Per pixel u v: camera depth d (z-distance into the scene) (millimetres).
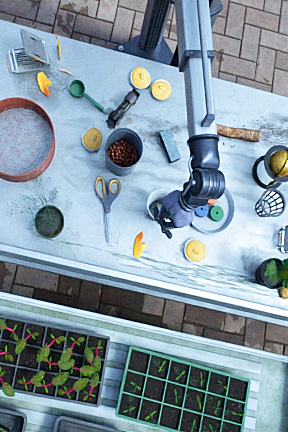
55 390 1359
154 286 1287
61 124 1456
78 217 1398
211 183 1041
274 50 2616
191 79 1097
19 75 1474
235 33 2606
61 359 1328
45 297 2156
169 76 1542
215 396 1419
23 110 1429
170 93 1516
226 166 1498
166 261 1403
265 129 1546
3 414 1372
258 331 2252
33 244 1363
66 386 1370
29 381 1310
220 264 1423
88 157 1444
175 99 1527
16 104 1424
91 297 2184
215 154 1064
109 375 1437
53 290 2166
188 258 1401
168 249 1412
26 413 1383
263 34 2629
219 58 2559
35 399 1395
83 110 1476
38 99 1464
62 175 1420
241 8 2648
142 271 1387
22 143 1407
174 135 1498
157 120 1502
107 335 1463
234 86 1566
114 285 1971
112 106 1492
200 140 1063
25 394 1344
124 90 1510
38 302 1396
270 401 1488
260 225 1468
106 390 1426
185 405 1402
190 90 1095
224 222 1452
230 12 2632
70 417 1354
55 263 1265
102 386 1376
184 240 1425
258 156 1521
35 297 2150
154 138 1487
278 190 1416
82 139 1441
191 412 1400
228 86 1563
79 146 1448
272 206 1475
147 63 1542
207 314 2238
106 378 1435
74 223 1392
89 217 1402
